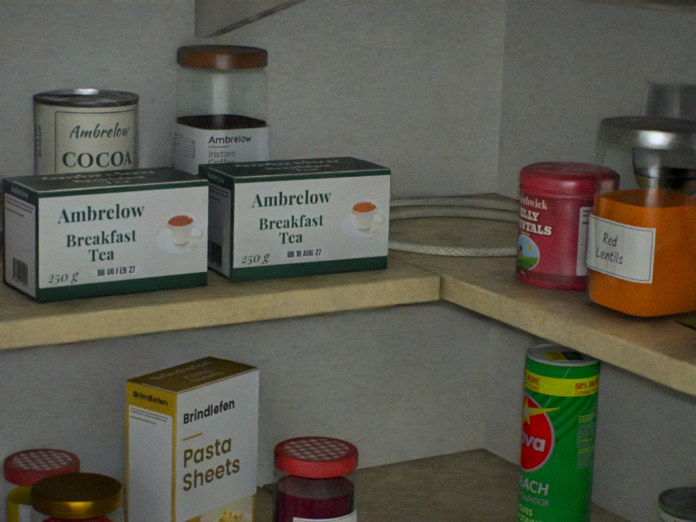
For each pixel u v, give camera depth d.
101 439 1.632
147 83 1.586
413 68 1.732
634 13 1.607
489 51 1.775
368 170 1.412
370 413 1.786
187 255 1.345
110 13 1.554
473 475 1.778
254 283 1.373
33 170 1.545
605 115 1.655
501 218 1.659
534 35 1.738
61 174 1.347
